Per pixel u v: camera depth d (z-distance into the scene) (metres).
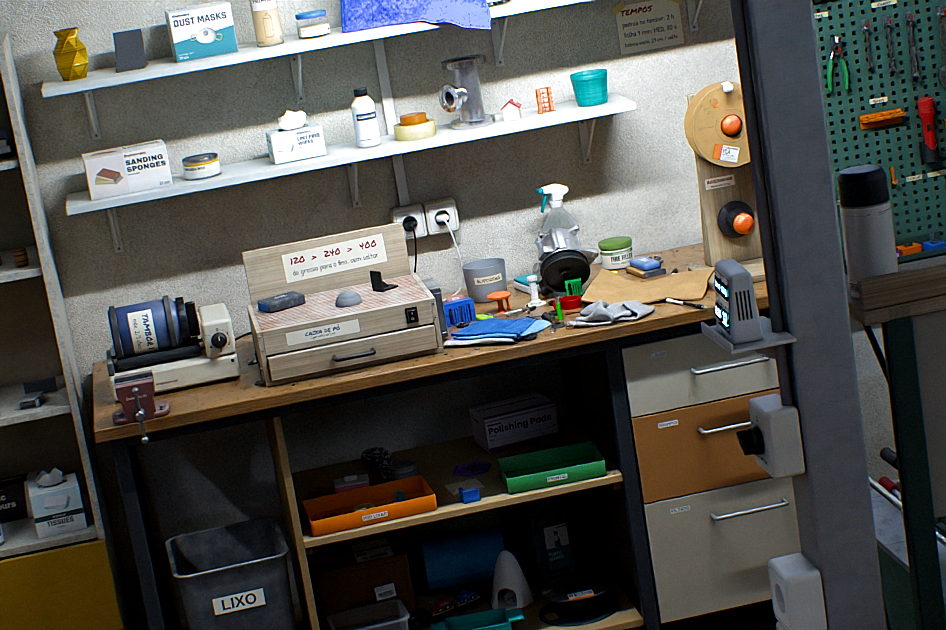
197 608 4.980
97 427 4.804
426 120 5.330
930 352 2.786
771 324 2.647
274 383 4.914
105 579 5.191
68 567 5.168
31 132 5.304
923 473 2.813
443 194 5.524
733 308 2.605
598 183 5.593
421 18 5.170
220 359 4.997
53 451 5.466
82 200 5.208
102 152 5.239
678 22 5.541
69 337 5.324
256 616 5.017
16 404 5.208
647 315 4.999
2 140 4.994
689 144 5.616
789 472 2.670
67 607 5.188
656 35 5.537
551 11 5.478
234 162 5.410
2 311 5.370
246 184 5.427
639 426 5.043
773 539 5.164
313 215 5.474
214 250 5.447
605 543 5.687
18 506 5.373
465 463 5.349
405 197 5.492
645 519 5.105
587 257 5.317
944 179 5.742
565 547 5.521
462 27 5.161
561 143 5.553
